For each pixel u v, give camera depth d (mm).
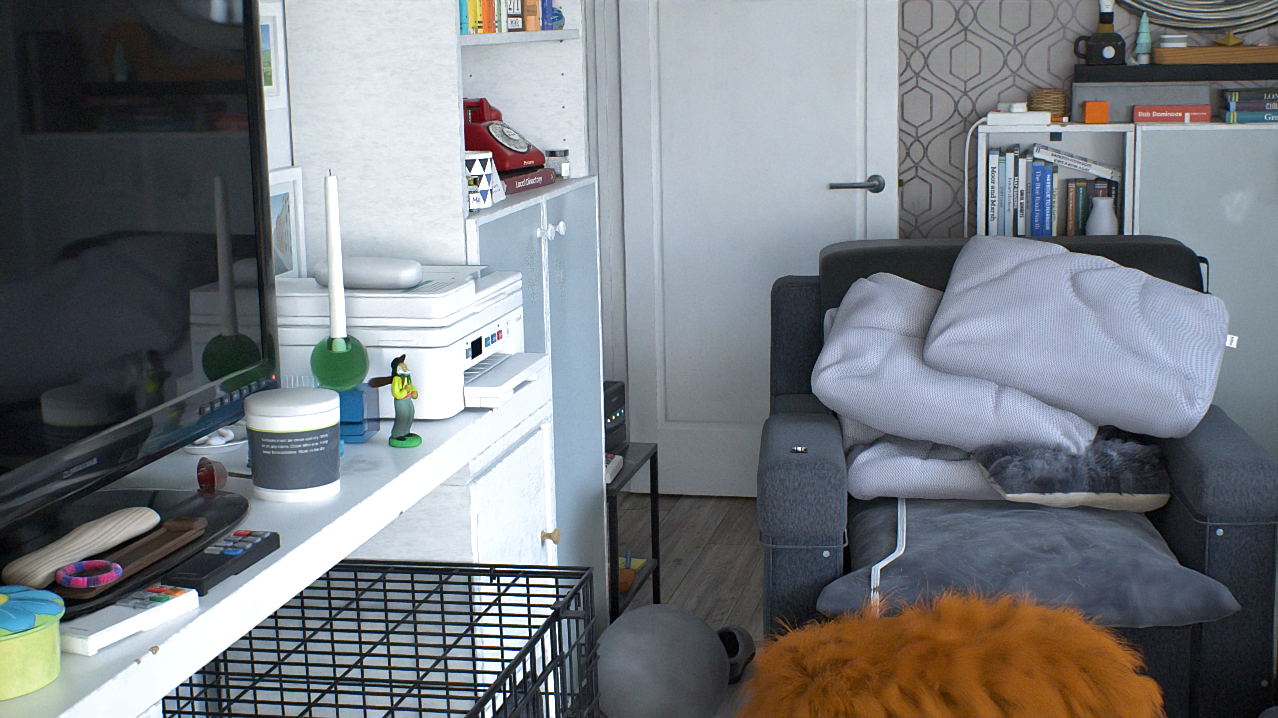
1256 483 3146
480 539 2578
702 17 5047
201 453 2372
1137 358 3362
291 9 2900
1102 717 2764
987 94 5120
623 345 5313
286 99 2926
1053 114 4928
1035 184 4879
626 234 5204
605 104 5184
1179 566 3150
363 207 2934
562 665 2319
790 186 5078
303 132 2933
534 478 2842
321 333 2543
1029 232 4902
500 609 2529
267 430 2111
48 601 1563
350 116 2911
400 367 2377
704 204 5140
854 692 2756
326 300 2535
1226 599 3098
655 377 5261
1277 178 4703
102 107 1975
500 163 3349
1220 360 3455
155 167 2093
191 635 1707
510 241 3091
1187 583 3113
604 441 3755
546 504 2922
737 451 5247
